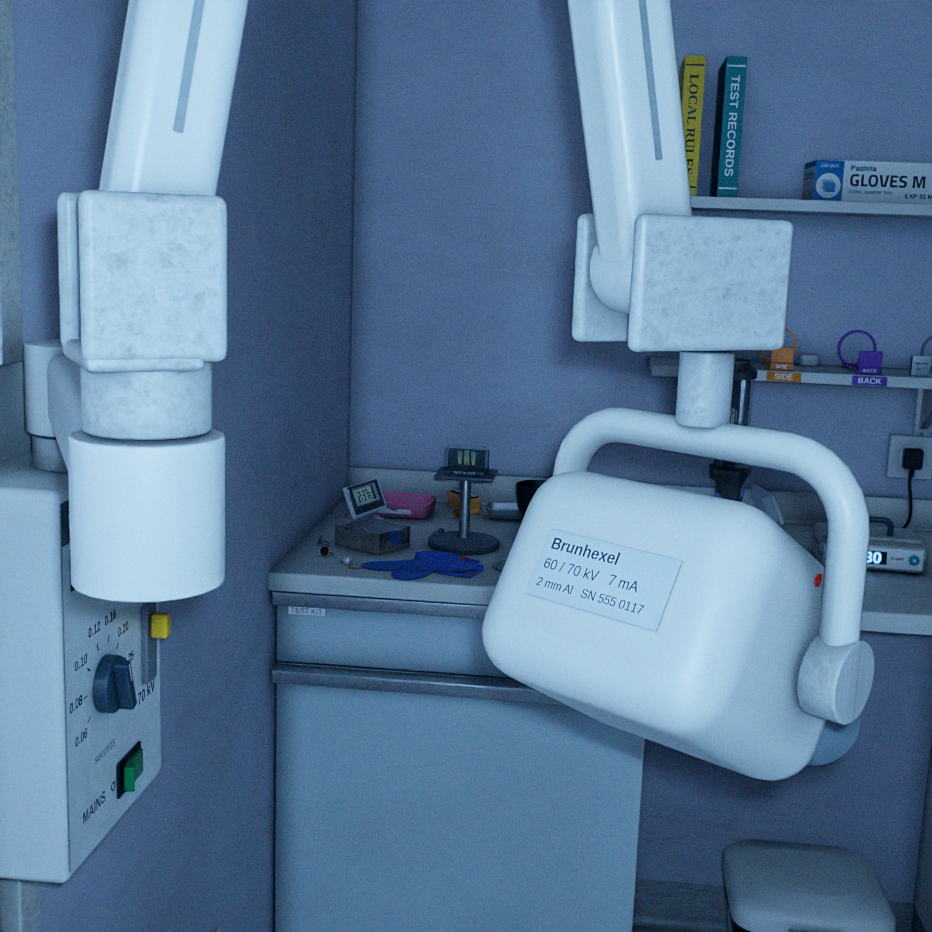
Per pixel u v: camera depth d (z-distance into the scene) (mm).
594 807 1970
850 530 660
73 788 970
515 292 2392
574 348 2399
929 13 2222
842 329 2338
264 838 1982
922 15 2223
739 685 636
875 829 2509
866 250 2307
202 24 538
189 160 546
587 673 662
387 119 2359
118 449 546
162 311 539
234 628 1748
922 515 2371
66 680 946
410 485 2471
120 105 539
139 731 1108
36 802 960
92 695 997
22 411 1049
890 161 2274
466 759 1979
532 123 2331
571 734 1952
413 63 2335
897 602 1881
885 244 2302
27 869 972
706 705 626
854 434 2371
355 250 2411
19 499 916
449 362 2431
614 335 717
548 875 2000
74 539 568
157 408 550
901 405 2351
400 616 1947
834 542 666
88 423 558
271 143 1798
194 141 545
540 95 2321
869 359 2191
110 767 1044
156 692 1146
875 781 2491
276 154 1828
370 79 2349
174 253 537
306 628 1968
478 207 2370
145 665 1103
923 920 2445
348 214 2349
